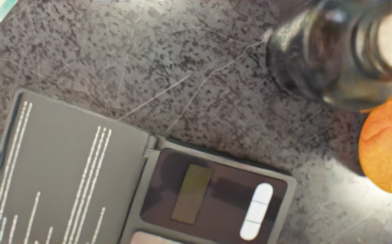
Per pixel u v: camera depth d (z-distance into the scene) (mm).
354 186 176
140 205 165
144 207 164
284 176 167
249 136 180
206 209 164
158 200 165
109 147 177
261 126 180
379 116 160
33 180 175
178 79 183
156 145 171
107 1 188
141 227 164
